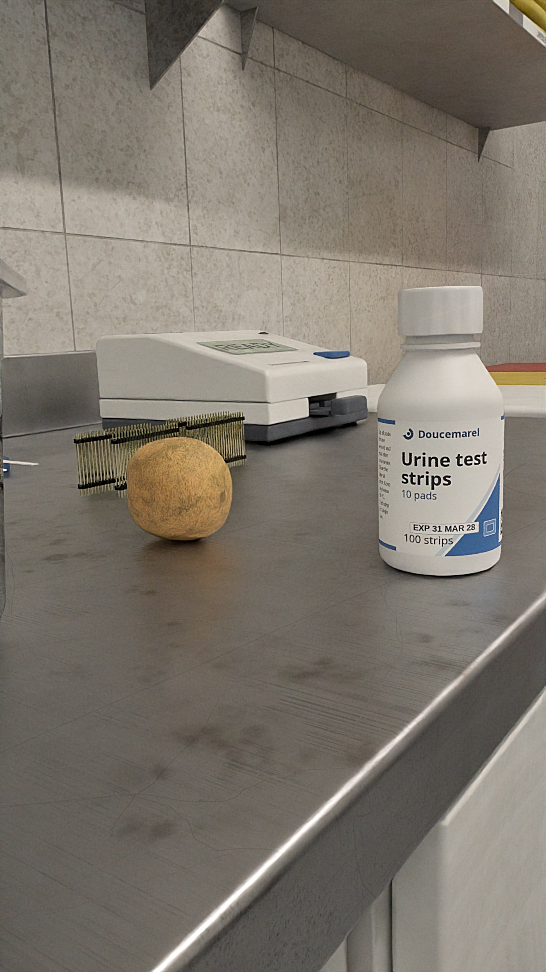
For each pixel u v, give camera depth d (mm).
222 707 203
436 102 1483
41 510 444
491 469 293
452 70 1298
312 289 1229
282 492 467
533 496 431
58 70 809
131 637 252
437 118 1540
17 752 184
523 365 1652
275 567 320
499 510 302
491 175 1791
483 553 298
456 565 295
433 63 1260
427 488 291
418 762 191
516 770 269
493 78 1350
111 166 877
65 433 797
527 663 259
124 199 897
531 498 427
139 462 355
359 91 1294
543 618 270
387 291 1430
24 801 165
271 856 145
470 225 1717
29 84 782
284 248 1159
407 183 1459
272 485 490
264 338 790
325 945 160
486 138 1692
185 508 344
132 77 891
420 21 1083
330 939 161
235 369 655
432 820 202
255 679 218
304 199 1190
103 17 851
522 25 1121
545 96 1471
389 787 179
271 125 1109
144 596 291
